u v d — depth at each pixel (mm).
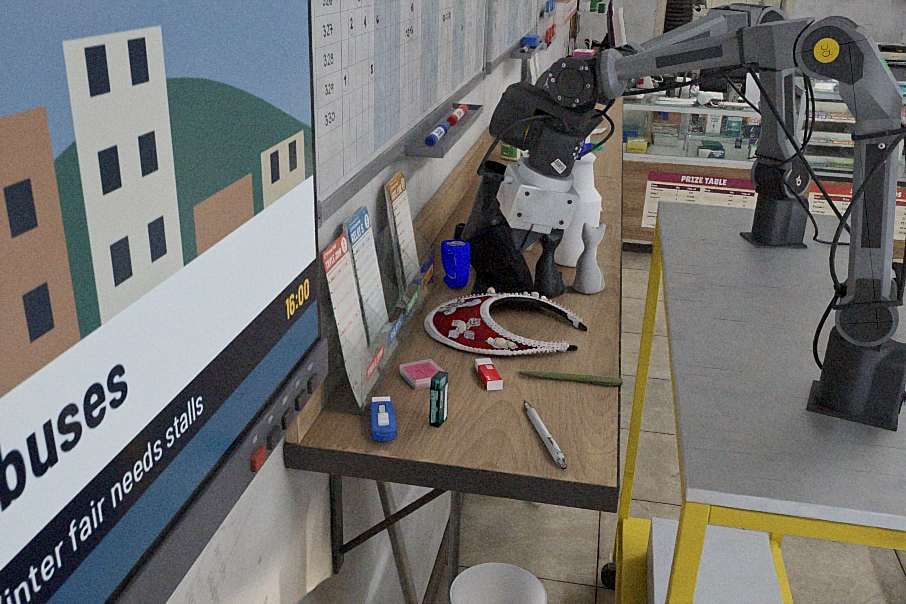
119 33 308
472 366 1097
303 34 489
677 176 4320
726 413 952
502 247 1357
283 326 505
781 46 849
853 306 898
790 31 841
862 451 886
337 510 1130
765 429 922
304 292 536
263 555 891
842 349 933
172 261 364
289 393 519
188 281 380
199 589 741
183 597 711
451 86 1587
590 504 869
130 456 345
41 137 271
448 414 983
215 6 379
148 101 332
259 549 878
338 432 940
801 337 1149
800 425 932
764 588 1683
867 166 863
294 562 996
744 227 1609
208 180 390
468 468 882
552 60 4349
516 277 1351
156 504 371
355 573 1296
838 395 949
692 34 1267
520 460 899
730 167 4254
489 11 1991
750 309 1235
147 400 355
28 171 266
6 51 251
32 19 261
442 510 2125
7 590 276
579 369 1098
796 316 1216
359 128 1025
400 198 1231
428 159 1526
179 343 378
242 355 449
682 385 1011
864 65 821
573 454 913
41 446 287
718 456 870
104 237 311
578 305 1297
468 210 1747
